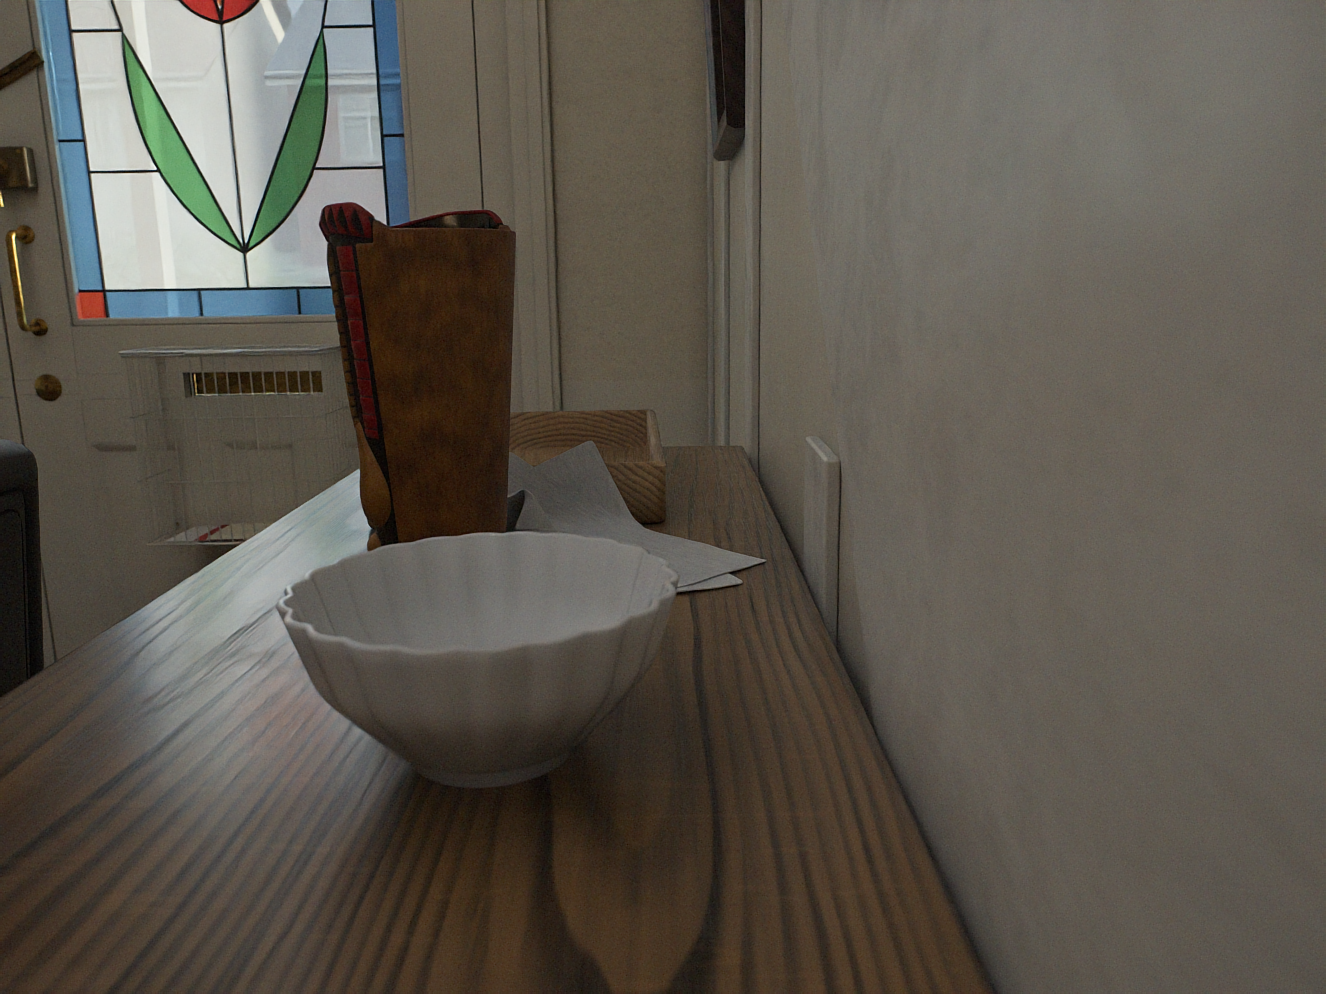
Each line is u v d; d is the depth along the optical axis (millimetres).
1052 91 193
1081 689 183
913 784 311
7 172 1706
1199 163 140
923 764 298
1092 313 176
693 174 1728
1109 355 169
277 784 316
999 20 222
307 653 290
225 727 357
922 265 291
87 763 332
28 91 1707
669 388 1805
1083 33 178
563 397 1810
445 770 303
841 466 431
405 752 301
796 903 253
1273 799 125
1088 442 178
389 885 263
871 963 230
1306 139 117
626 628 290
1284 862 123
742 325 1075
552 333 1768
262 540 613
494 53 1688
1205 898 141
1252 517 129
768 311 803
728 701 372
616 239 1751
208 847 282
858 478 393
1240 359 131
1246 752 131
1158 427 153
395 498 495
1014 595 217
